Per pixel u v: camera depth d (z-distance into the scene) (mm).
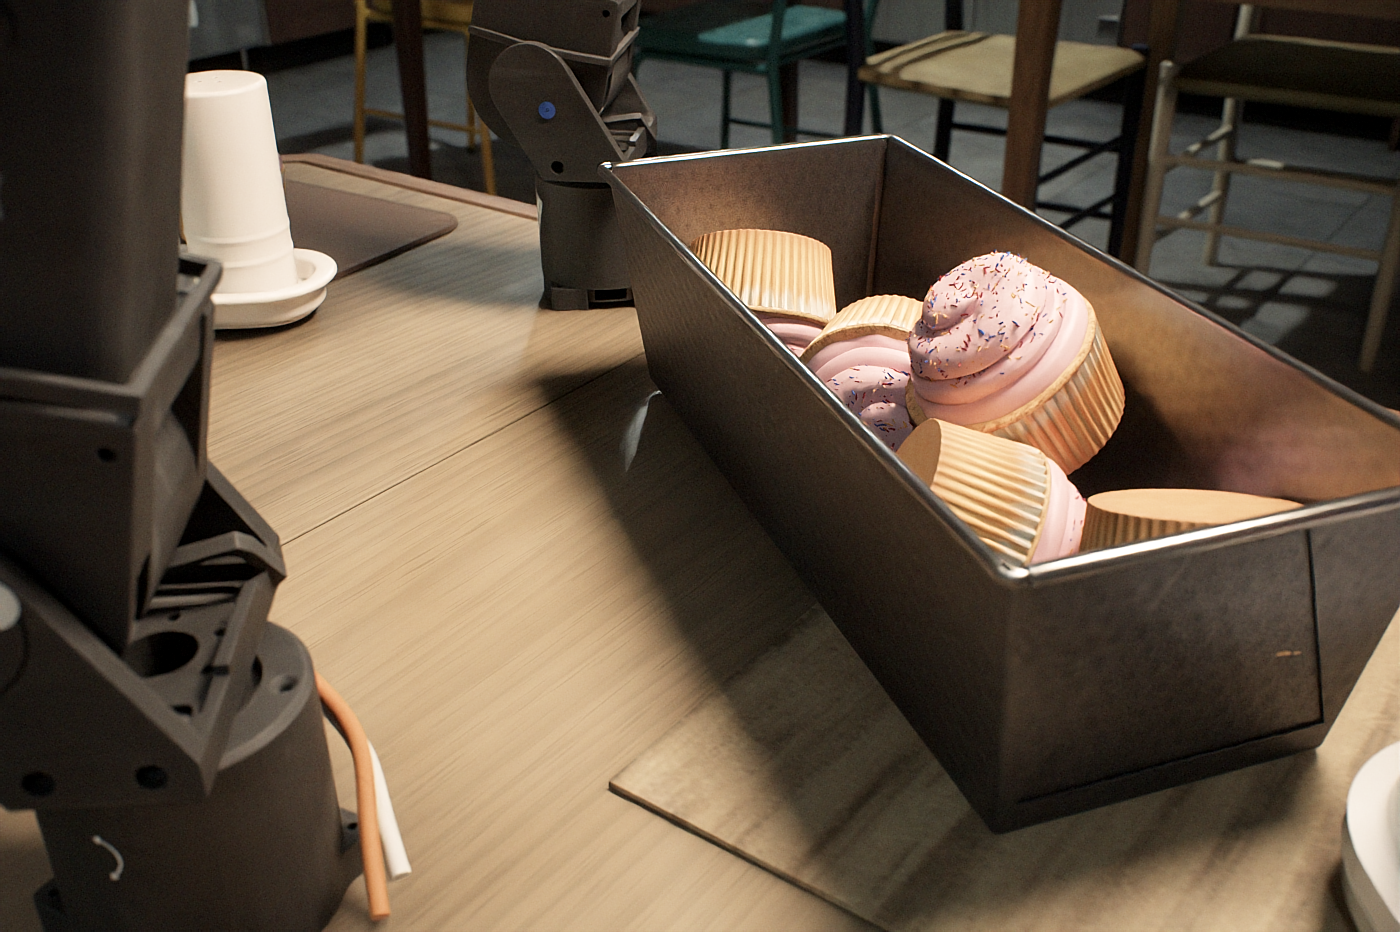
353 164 848
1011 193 2174
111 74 210
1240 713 333
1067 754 319
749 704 375
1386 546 311
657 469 498
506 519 469
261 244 599
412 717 376
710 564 442
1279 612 314
